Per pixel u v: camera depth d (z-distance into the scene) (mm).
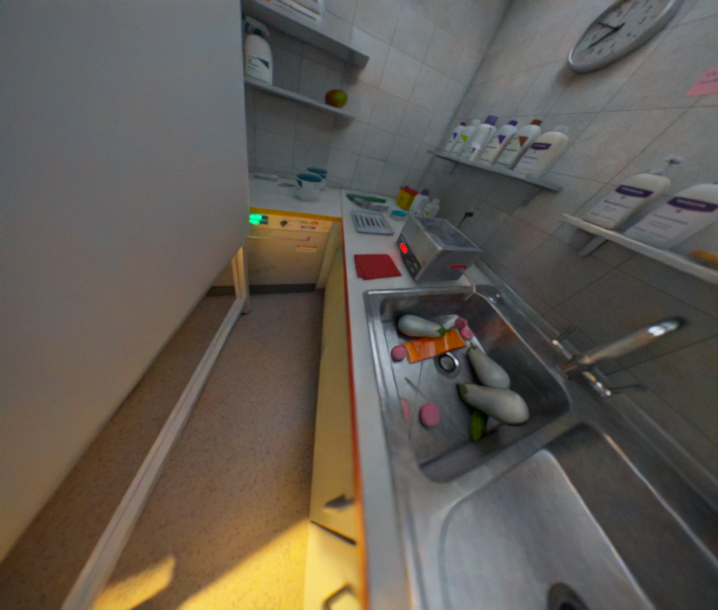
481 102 1136
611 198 481
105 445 634
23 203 182
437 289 679
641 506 343
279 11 734
